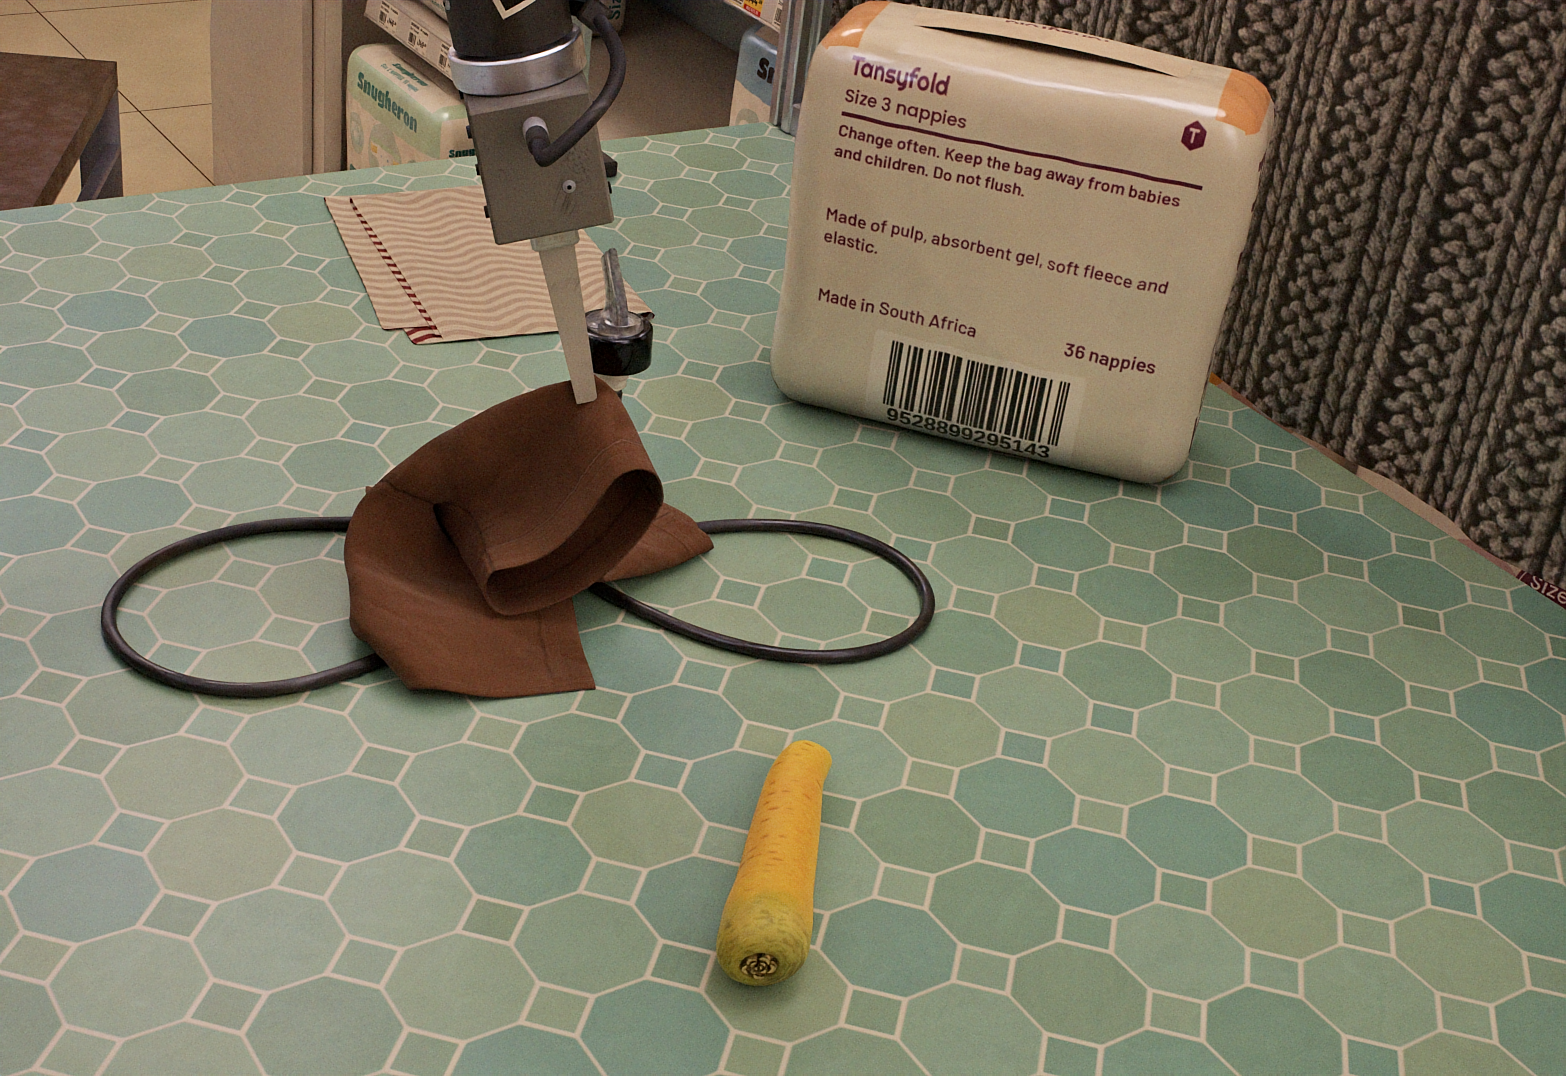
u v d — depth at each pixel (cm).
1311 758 103.3
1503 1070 85.7
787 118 170.8
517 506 105.5
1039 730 102.8
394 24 301.2
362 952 84.3
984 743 101.4
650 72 287.6
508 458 105.5
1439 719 107.6
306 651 101.7
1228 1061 84.4
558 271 99.4
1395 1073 84.9
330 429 120.8
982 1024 84.7
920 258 120.7
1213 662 109.9
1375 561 121.1
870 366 125.3
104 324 128.9
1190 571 117.7
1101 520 121.6
